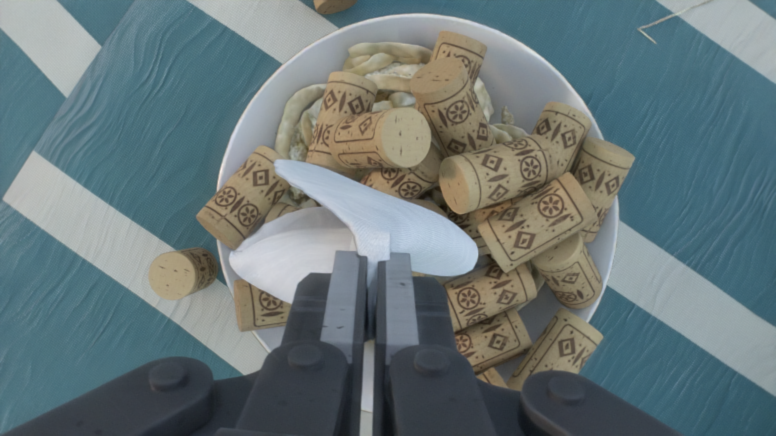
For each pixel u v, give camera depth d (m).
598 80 0.342
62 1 0.337
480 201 0.241
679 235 0.342
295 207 0.282
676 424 0.339
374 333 0.123
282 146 0.302
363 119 0.247
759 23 0.344
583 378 0.084
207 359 0.336
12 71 0.336
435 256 0.160
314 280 0.120
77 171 0.334
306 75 0.296
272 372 0.083
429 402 0.078
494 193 0.242
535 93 0.302
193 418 0.077
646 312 0.342
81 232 0.334
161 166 0.336
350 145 0.251
